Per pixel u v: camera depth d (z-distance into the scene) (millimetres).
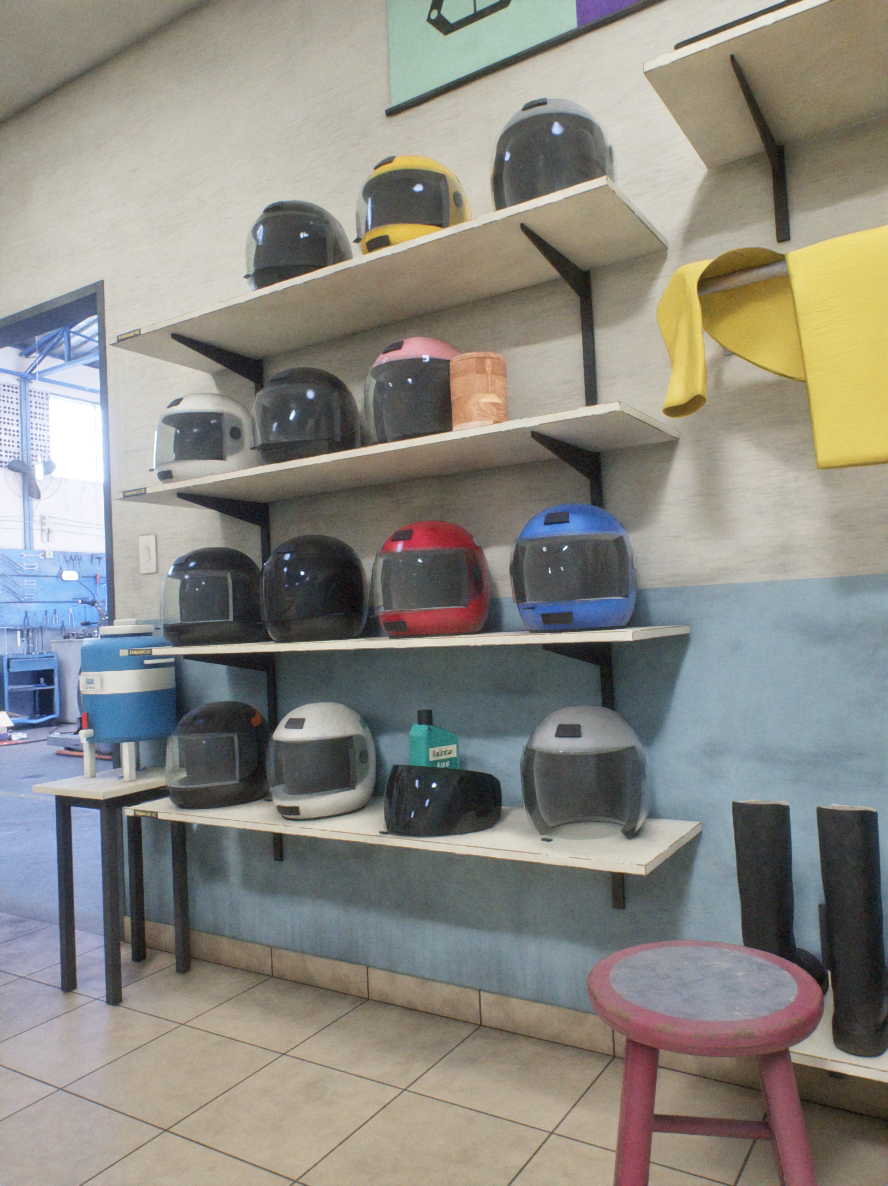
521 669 2014
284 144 2409
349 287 1949
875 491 1627
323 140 2336
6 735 8565
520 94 2024
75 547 10524
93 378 10881
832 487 1666
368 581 2248
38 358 9882
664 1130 1261
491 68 2049
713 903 1780
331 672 2311
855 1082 1634
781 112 1589
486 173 2070
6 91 2948
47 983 2437
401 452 1803
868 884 1338
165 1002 2274
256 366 2438
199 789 2132
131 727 2377
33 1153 1632
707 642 1789
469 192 2095
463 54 2098
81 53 2775
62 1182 1540
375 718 2234
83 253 2874
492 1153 1564
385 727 2217
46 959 2621
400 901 2190
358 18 2275
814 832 1679
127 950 2664
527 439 1733
